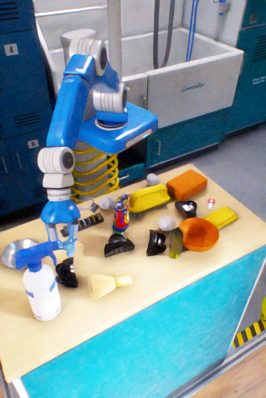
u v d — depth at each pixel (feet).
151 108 7.555
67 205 2.811
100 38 8.629
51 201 2.811
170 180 3.848
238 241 3.335
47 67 6.139
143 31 9.122
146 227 3.477
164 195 3.635
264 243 3.378
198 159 9.562
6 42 5.434
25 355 2.502
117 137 4.226
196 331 3.821
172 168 9.237
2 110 6.013
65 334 2.618
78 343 2.626
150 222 3.532
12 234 3.411
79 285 2.948
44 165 2.761
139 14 8.797
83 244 3.303
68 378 2.851
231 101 8.785
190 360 4.326
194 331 3.788
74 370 2.824
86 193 5.246
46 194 7.581
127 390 3.761
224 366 5.270
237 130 10.440
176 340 3.660
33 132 6.551
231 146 10.068
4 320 2.710
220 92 8.387
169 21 8.873
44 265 2.475
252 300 6.143
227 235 3.395
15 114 6.171
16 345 2.558
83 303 2.816
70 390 3.004
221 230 3.447
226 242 3.324
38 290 2.416
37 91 6.132
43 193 7.528
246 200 8.215
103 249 3.253
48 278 2.440
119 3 4.130
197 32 9.183
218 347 4.637
